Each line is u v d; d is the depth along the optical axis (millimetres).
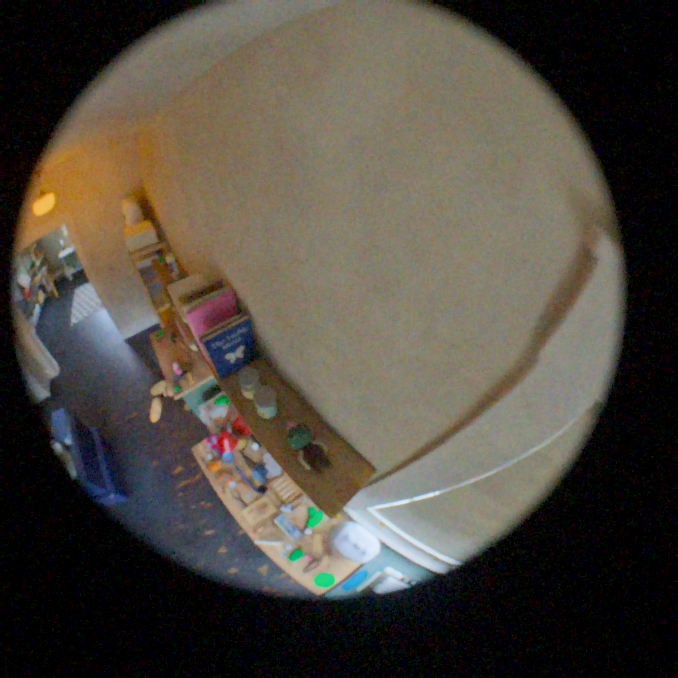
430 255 246
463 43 113
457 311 246
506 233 176
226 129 452
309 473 571
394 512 654
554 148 110
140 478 1510
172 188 1064
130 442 1793
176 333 2140
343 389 524
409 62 161
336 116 254
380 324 350
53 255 3800
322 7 170
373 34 163
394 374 370
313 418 717
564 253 138
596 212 99
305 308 500
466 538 379
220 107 434
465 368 262
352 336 415
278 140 348
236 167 483
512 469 238
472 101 144
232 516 1448
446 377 290
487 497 290
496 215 177
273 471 1299
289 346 658
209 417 1624
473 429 260
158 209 1789
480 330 231
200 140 580
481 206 184
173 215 1279
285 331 634
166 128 825
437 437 346
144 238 1779
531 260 165
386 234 279
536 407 180
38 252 3349
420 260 258
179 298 763
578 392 134
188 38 212
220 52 316
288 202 397
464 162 179
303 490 529
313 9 177
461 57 124
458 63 131
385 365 378
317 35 204
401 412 395
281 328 647
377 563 795
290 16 198
